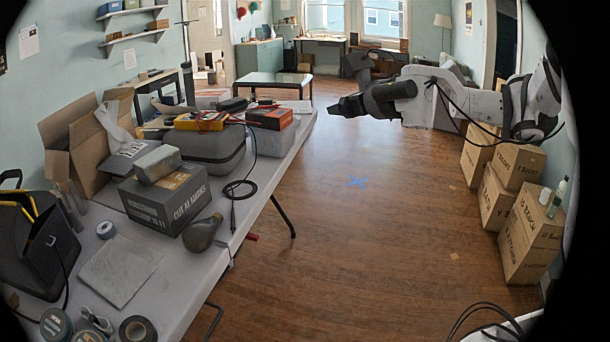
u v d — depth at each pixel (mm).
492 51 2358
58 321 301
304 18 5285
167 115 1054
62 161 639
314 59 5646
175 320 410
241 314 1171
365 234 1590
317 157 2411
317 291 1272
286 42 5662
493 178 1475
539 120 304
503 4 3162
